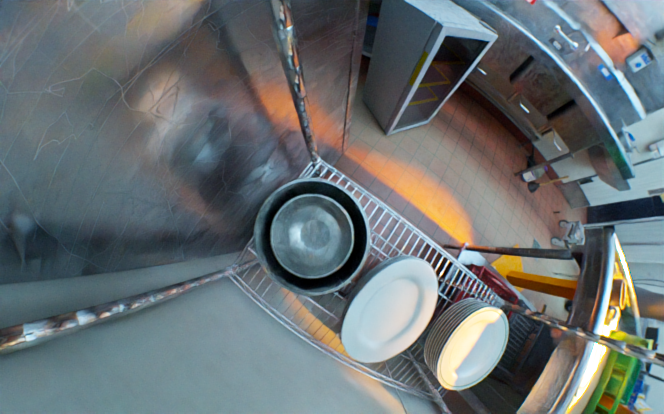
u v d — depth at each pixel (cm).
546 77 43.8
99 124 6.7
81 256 8.1
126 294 13.0
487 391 43.0
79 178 6.6
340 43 28.3
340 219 35.7
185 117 15.1
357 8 23.0
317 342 33.6
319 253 37.0
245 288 36.4
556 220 102.9
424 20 40.3
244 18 11.9
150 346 10.7
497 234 102.5
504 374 56.3
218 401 10.8
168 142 14.8
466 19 39.7
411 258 31.9
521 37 38.4
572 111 41.7
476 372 22.6
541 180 113.1
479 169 114.4
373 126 121.3
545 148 100.0
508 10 45.8
